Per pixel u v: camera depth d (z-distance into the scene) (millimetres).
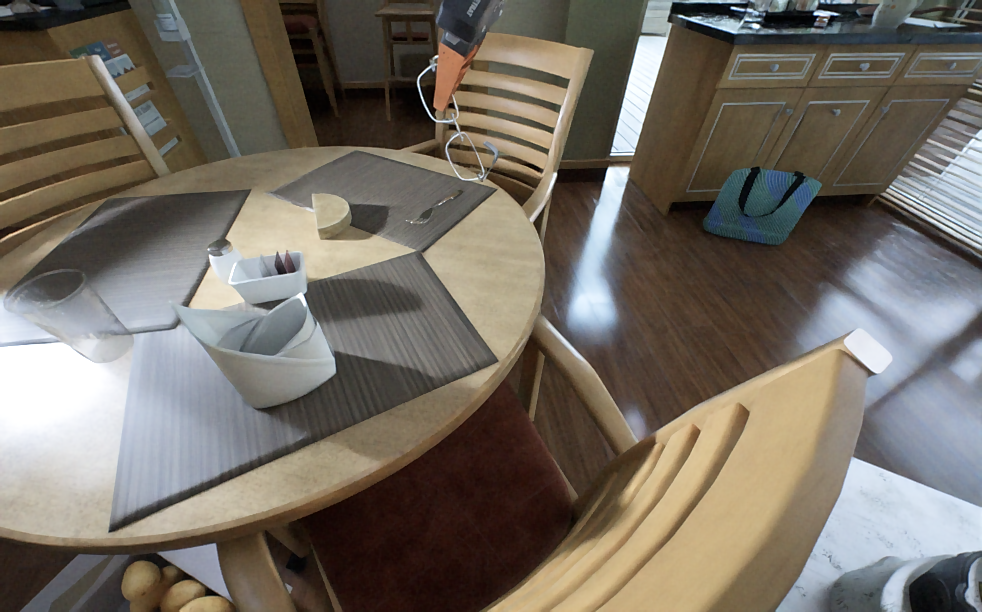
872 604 368
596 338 1530
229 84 2023
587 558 306
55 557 968
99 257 691
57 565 955
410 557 569
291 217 801
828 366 249
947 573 318
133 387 495
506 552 584
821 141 1976
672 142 2091
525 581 418
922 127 1984
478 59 1121
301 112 2239
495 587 565
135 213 801
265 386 446
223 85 2023
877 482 497
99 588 841
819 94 1805
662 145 2186
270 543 997
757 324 1600
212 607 813
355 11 3278
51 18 1391
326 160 1008
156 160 924
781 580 161
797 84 1762
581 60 958
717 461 289
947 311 1675
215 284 645
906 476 1149
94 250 706
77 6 1511
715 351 1490
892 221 2220
